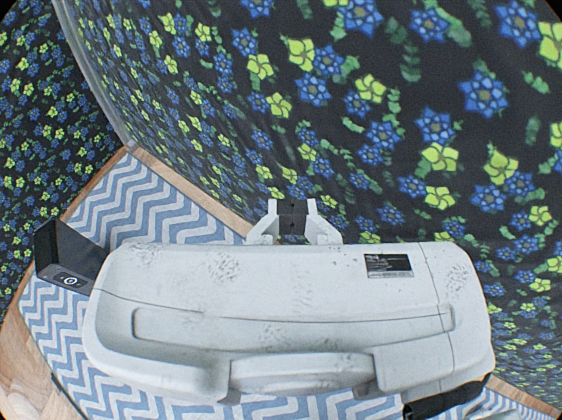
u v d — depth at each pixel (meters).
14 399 0.198
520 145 0.074
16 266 0.309
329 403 0.295
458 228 0.141
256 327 0.095
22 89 0.194
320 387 0.079
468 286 0.102
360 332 0.093
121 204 0.418
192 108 0.228
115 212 0.411
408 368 0.077
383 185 0.160
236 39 0.130
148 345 0.082
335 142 0.158
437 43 0.070
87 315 0.083
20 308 0.306
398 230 0.186
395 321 0.095
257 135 0.203
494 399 0.264
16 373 0.236
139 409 0.271
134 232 0.396
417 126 0.110
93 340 0.073
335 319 0.098
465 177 0.111
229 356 0.083
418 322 0.094
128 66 0.229
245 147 0.230
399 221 0.177
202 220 0.410
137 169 0.452
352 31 0.090
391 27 0.078
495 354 0.227
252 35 0.121
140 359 0.070
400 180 0.147
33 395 0.227
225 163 0.284
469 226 0.132
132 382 0.069
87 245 0.310
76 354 0.294
